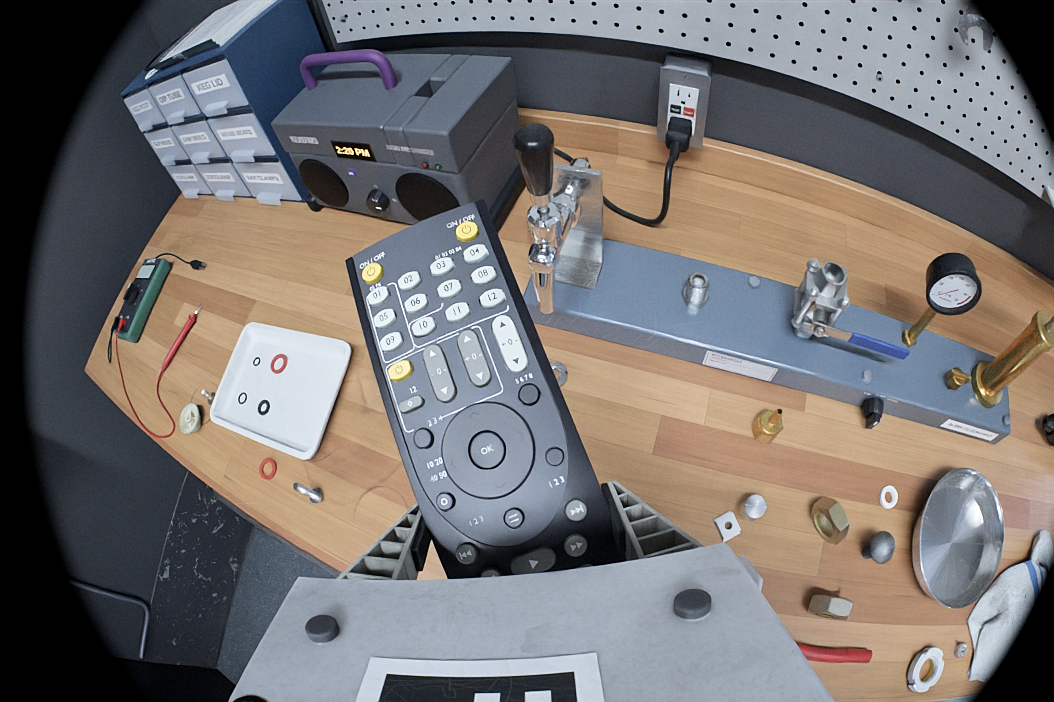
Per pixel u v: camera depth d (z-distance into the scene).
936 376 0.421
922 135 0.433
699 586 0.073
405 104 0.474
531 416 0.152
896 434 0.439
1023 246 0.452
